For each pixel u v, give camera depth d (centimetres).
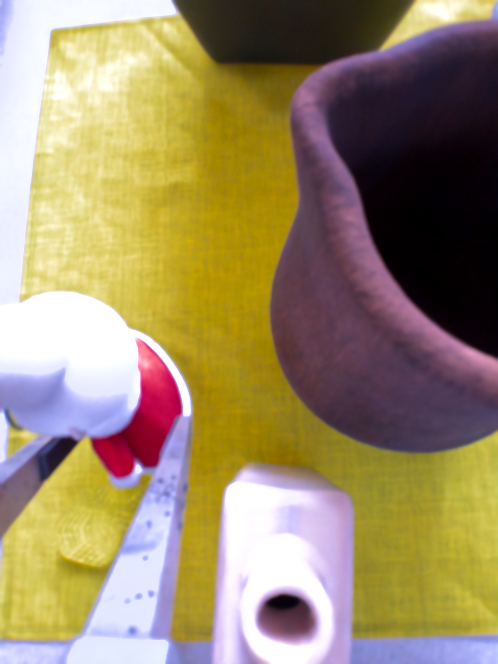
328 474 25.2
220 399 26.7
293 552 12.0
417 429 14.6
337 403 16.3
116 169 31.2
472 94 12.6
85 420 11.2
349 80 10.6
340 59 30.7
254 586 10.5
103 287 29.0
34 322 9.2
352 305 9.8
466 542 23.7
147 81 33.0
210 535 24.8
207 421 26.4
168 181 30.7
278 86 32.0
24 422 10.9
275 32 28.4
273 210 29.5
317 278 11.7
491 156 15.3
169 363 18.8
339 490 13.5
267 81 32.2
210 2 26.0
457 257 22.7
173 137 31.5
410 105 12.2
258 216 29.5
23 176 31.8
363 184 16.2
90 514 25.5
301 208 12.2
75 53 34.2
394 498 24.6
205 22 27.8
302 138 10.2
